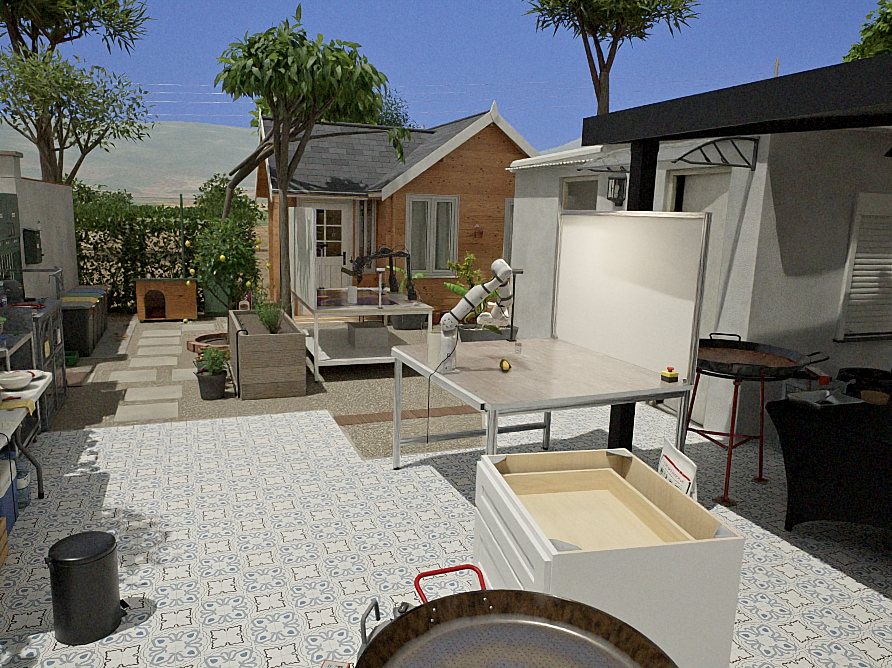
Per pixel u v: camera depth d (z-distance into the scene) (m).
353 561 3.404
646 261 4.028
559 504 2.480
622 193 6.633
